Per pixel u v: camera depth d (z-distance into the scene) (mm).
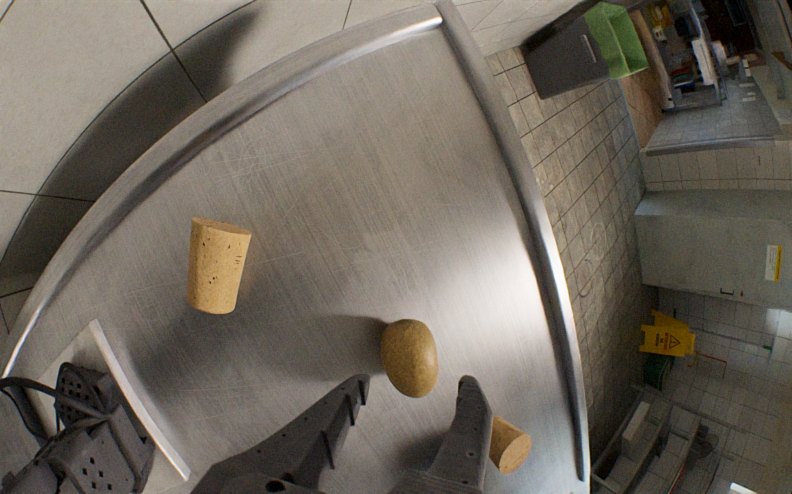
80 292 145
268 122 186
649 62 1931
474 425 77
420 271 225
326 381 209
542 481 304
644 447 1604
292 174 193
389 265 217
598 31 800
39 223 200
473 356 245
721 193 1003
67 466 55
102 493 69
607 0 840
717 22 1621
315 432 80
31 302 114
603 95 1551
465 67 223
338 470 216
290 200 194
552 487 316
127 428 121
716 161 1001
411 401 230
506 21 778
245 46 309
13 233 148
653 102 1904
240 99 168
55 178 188
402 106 213
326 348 207
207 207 178
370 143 208
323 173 200
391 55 208
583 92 1469
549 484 311
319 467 77
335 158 201
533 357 269
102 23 115
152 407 168
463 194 232
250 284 190
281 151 190
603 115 1547
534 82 1314
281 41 352
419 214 222
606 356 1696
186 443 177
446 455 67
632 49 893
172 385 174
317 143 197
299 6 299
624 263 1693
